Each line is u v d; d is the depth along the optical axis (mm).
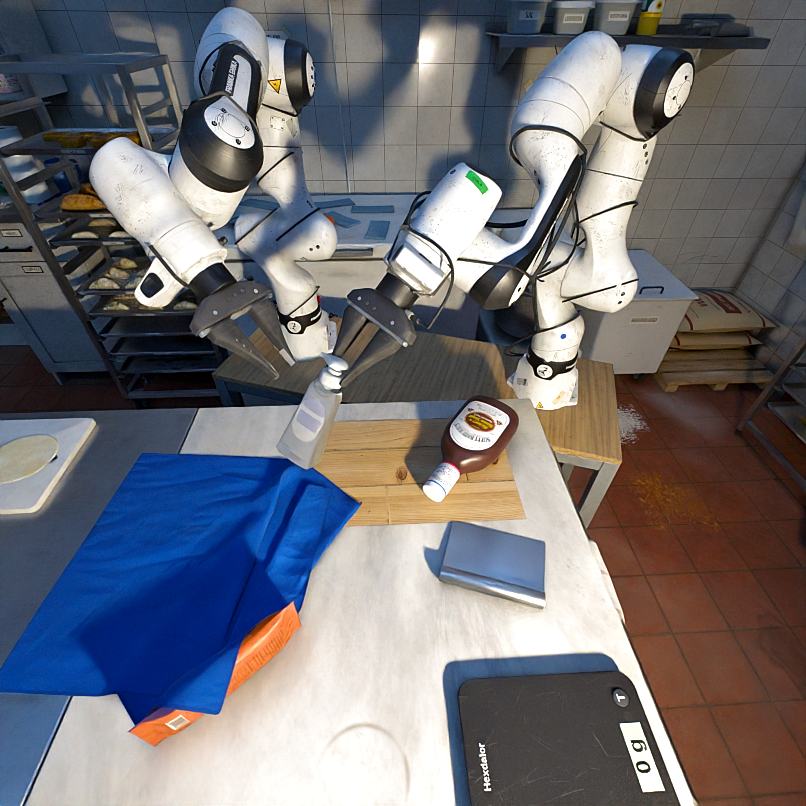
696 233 2382
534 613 615
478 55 1817
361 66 1820
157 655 564
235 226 1049
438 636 592
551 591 639
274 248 1050
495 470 806
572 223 2308
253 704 532
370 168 2080
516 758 481
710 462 1981
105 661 564
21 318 2045
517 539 697
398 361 1260
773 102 1988
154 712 462
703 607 1495
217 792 472
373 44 1775
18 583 641
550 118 628
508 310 1933
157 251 558
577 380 1188
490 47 1801
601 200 819
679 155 2115
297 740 506
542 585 635
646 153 780
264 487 768
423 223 582
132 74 1797
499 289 640
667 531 1714
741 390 2364
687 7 1751
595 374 1223
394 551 684
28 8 1621
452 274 560
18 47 1570
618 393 2336
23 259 1862
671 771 488
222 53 607
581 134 654
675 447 2047
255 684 547
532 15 1547
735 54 1861
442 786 477
